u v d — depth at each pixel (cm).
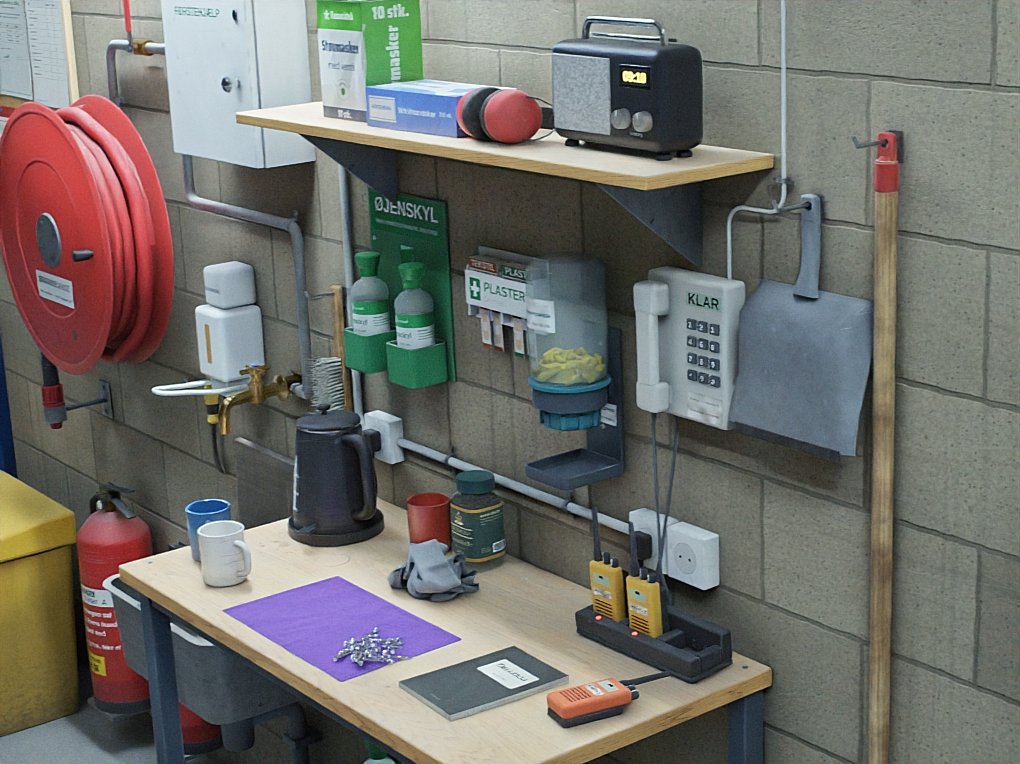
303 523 335.1
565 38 285.5
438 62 313.9
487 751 253.1
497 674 275.1
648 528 287.9
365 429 348.0
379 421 346.4
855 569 257.9
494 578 314.9
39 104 398.6
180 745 338.0
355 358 338.0
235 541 314.1
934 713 251.1
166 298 399.6
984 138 225.0
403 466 349.3
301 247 357.9
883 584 250.7
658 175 241.9
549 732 257.9
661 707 264.1
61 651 468.6
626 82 252.9
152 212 396.7
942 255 234.0
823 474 259.2
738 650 281.6
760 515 271.5
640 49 250.6
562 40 265.8
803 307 250.9
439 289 326.4
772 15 249.4
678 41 265.2
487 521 315.4
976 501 237.7
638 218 261.2
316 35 343.5
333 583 315.4
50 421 445.2
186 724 422.8
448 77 312.4
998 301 228.3
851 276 247.4
